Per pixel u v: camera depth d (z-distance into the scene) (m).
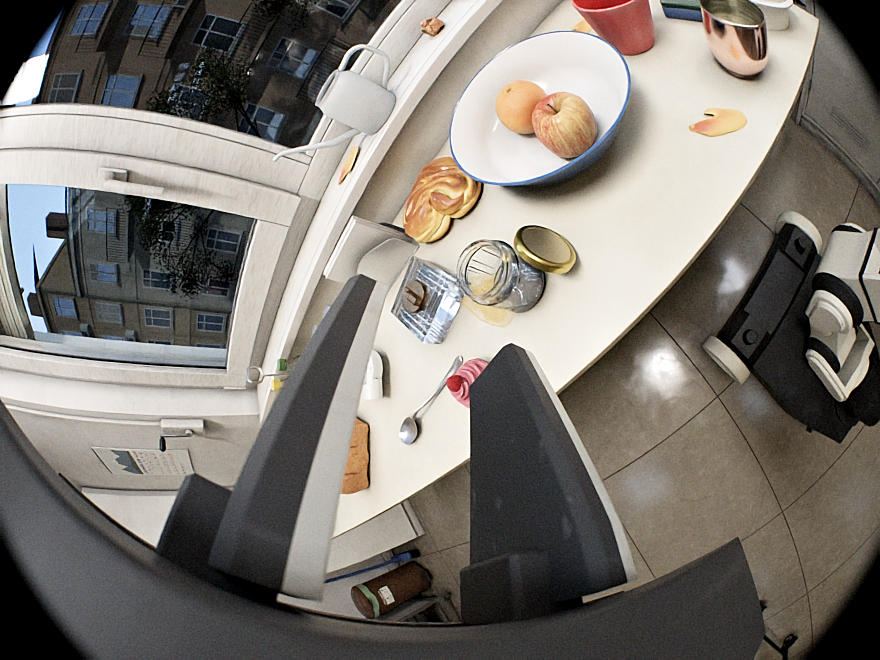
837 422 0.277
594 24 0.211
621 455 0.960
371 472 0.561
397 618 1.209
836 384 0.259
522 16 0.321
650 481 0.856
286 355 0.674
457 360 0.417
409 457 0.480
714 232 0.205
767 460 0.534
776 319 0.491
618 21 0.184
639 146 0.252
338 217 0.482
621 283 0.272
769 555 0.382
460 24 0.302
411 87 0.366
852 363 0.226
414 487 0.465
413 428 0.476
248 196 0.449
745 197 0.652
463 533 1.452
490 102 0.356
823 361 0.301
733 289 0.714
